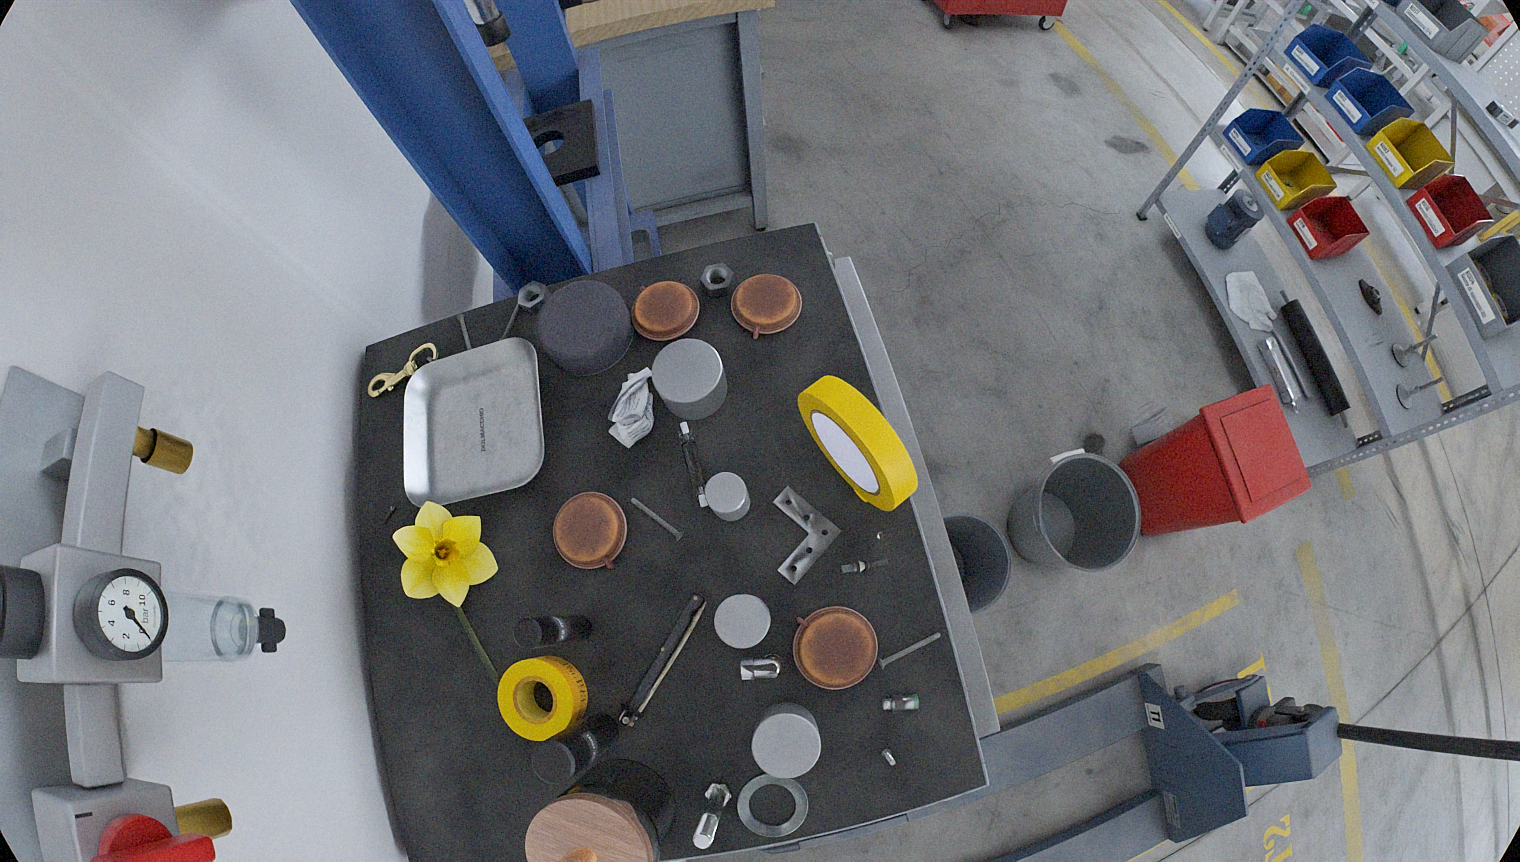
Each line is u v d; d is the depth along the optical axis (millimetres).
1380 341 970
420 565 394
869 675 398
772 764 340
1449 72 456
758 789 371
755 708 394
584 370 483
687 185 1522
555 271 655
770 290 493
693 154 1409
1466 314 607
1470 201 604
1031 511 1199
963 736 376
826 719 388
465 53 311
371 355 521
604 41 970
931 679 393
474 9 457
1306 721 806
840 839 1080
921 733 379
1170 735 1011
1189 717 942
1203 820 857
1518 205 513
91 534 146
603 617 422
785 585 425
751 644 369
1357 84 769
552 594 430
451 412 476
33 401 151
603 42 972
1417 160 721
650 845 283
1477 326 590
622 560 437
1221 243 1494
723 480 410
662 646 404
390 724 392
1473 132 955
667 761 381
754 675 374
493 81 363
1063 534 1373
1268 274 1480
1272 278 1474
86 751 108
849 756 377
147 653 141
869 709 389
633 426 451
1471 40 411
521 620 323
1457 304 627
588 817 280
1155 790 1062
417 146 391
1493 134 413
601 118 731
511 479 450
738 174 1527
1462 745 395
